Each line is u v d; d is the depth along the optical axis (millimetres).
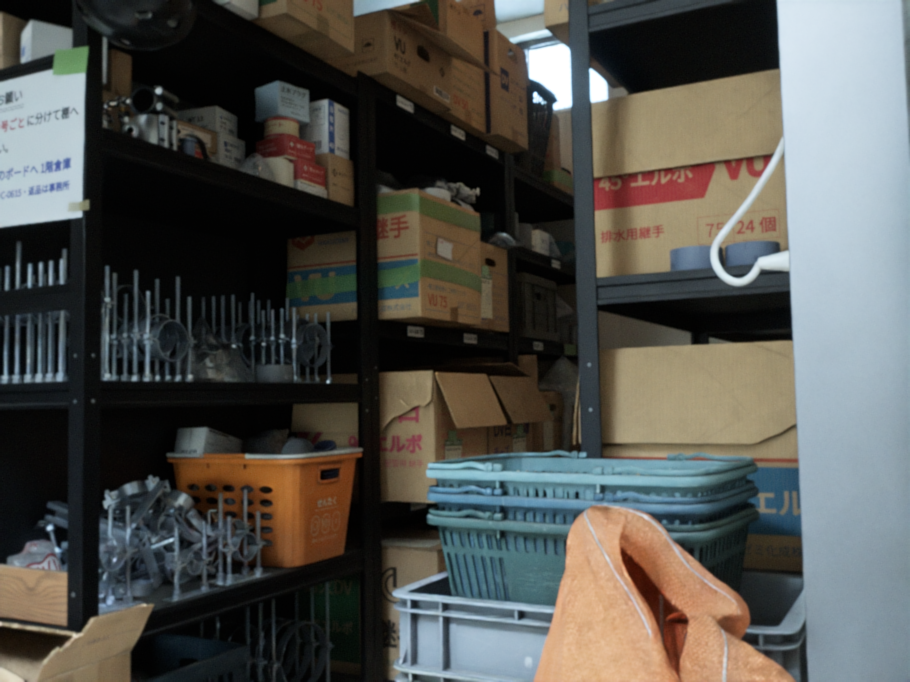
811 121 554
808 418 546
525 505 1338
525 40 4600
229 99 2667
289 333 2399
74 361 1681
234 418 2643
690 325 2509
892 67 534
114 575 1880
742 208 775
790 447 1607
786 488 1607
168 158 1894
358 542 2665
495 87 3193
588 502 1284
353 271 2635
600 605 1009
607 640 978
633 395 1733
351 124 3012
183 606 1863
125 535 1914
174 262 2463
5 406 1772
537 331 3559
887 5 537
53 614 1678
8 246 2019
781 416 1600
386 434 2590
